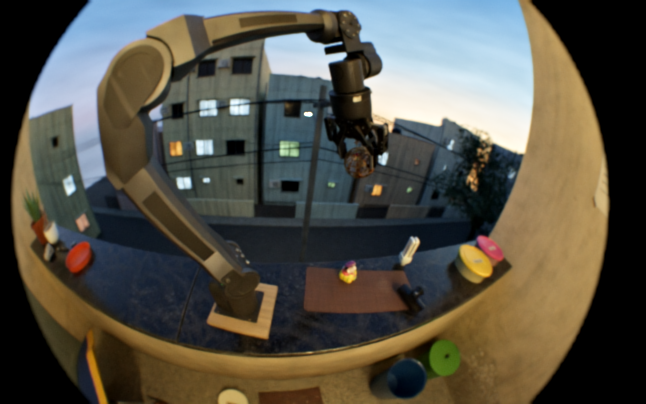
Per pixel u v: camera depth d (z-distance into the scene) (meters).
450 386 0.474
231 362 0.352
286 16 0.122
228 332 0.267
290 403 0.546
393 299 0.376
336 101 0.261
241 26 0.104
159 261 0.370
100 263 0.265
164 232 0.143
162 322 0.233
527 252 0.368
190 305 0.294
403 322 0.317
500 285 0.487
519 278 0.381
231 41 0.113
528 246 0.368
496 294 0.495
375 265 0.485
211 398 0.465
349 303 0.366
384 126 0.269
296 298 0.369
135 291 0.262
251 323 0.285
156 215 0.131
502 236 0.538
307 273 0.439
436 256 0.528
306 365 0.422
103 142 0.068
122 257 0.326
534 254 0.324
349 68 0.215
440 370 0.489
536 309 0.213
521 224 0.427
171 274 0.348
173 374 0.503
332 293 0.389
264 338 0.271
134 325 0.191
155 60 0.066
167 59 0.073
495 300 0.488
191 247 0.172
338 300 0.372
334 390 0.643
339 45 0.190
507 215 0.518
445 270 0.465
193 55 0.085
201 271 0.385
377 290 0.402
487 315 0.503
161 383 0.402
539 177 0.319
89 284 0.189
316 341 0.280
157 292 0.289
